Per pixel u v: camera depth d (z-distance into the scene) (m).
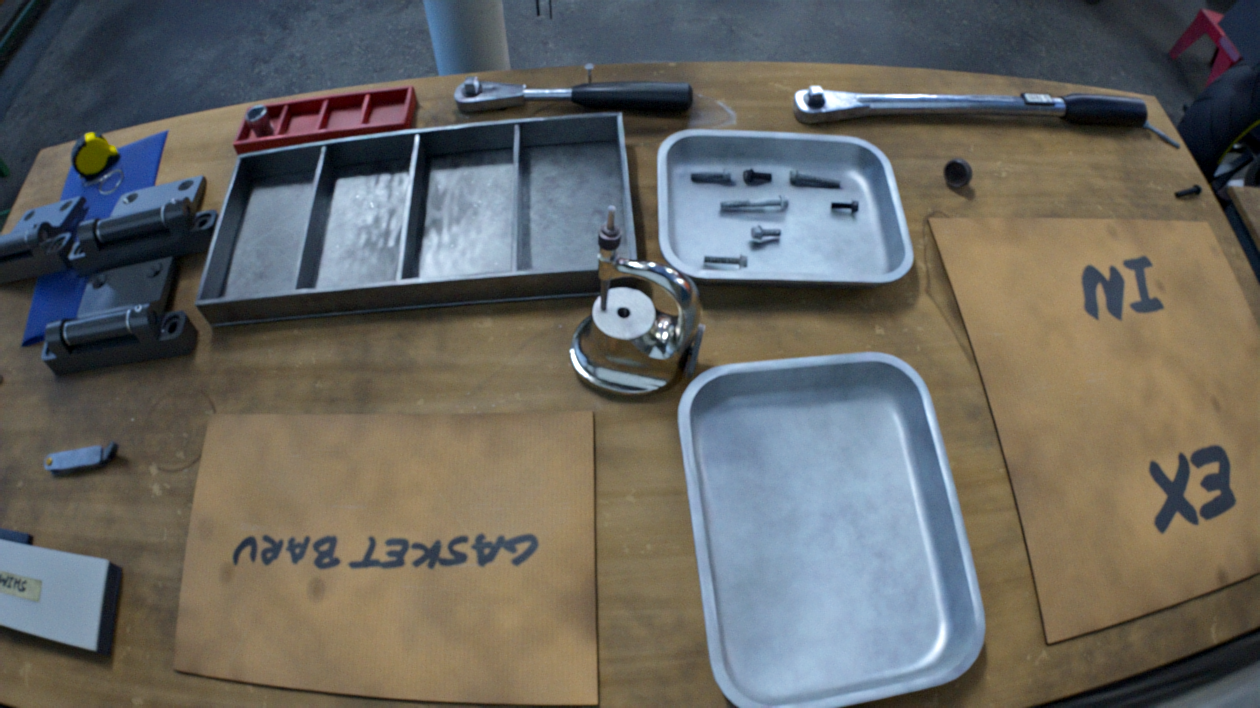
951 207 0.574
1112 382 0.491
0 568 0.381
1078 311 0.522
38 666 0.367
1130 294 0.533
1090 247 0.555
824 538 0.437
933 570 0.425
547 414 0.474
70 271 0.531
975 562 0.431
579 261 0.533
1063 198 0.587
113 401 0.473
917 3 2.056
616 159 0.583
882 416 0.478
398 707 0.384
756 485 0.454
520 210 0.545
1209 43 2.166
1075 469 0.457
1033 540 0.433
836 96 0.609
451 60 1.141
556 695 0.388
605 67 0.646
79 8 2.175
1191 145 1.333
